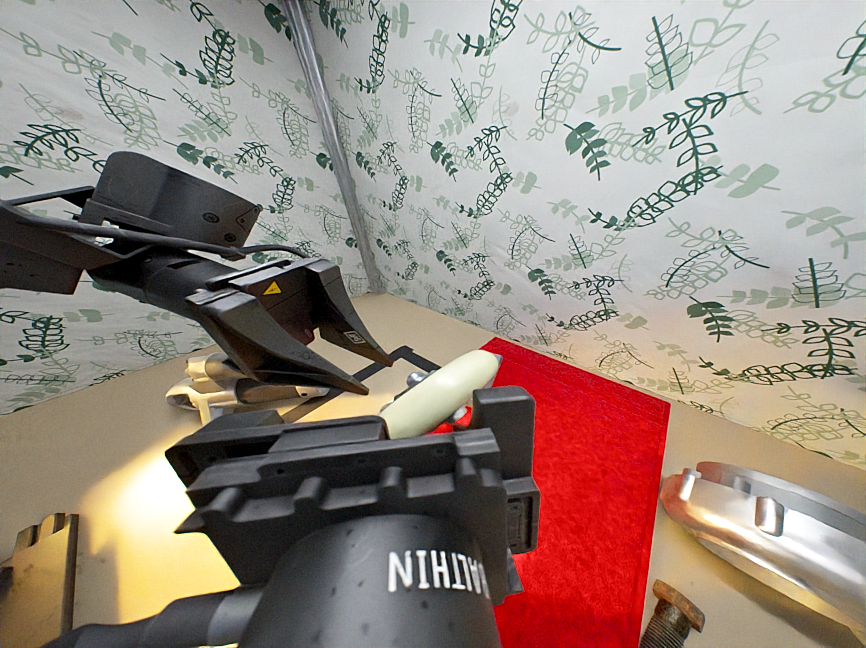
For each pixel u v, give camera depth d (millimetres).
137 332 532
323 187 654
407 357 599
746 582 260
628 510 315
